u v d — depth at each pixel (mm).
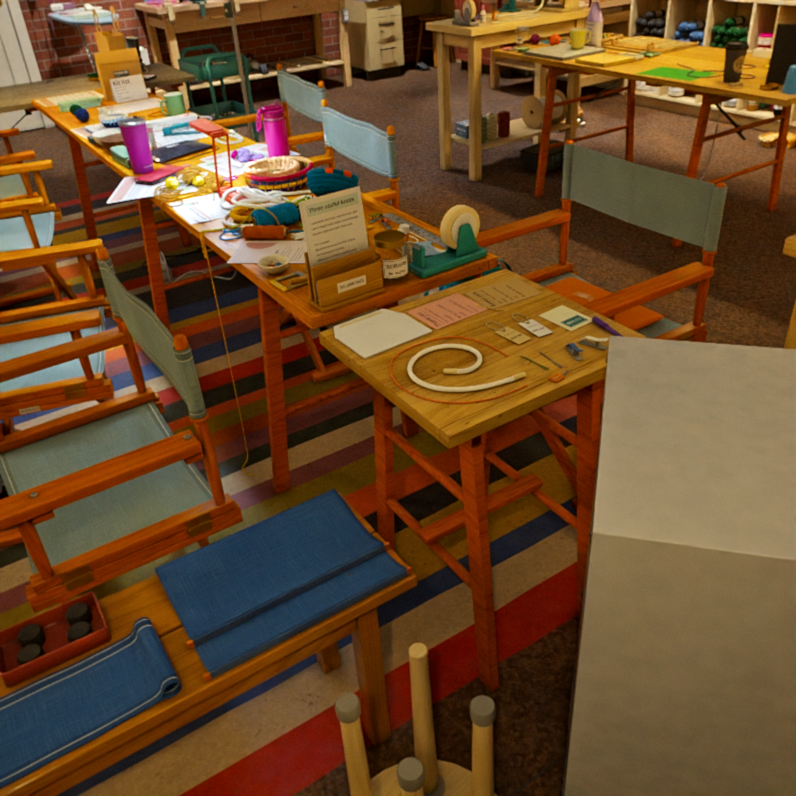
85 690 1220
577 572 1782
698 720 1014
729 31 5185
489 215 4186
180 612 1342
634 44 4101
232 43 7131
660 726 1041
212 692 1227
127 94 3572
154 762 1595
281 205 2030
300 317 1641
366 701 1524
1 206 2707
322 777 1547
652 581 902
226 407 2719
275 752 1598
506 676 1722
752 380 1131
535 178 4676
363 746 1241
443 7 7934
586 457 1600
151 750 1619
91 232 3758
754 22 5028
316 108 3344
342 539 1475
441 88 4653
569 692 1678
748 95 3104
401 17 7325
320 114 3331
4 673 1217
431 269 1725
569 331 1526
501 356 1459
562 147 4725
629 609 937
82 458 1781
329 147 2981
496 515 2168
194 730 1652
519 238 3885
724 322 3031
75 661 1271
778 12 4863
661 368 1173
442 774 1511
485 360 1450
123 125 2463
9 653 1289
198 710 1260
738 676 951
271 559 1438
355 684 1726
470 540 1516
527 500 2213
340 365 2870
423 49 8038
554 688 1689
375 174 4931
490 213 4211
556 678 1710
